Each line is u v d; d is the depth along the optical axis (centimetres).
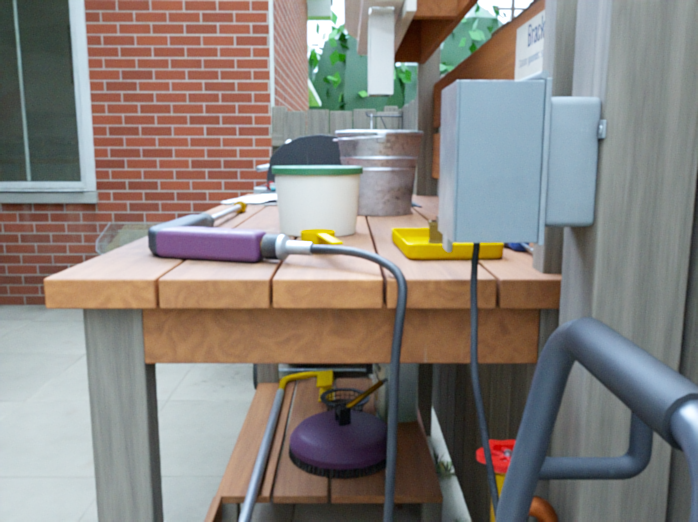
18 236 401.4
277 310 73.4
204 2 378.6
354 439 158.0
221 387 266.4
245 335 73.8
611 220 56.8
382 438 160.2
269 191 227.2
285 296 70.0
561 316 66.5
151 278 69.9
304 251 77.5
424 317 73.6
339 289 69.9
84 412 240.5
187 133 391.4
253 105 388.8
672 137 55.6
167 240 81.7
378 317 73.6
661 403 30.7
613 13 53.9
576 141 56.4
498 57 115.7
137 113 389.2
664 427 30.2
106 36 381.5
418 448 168.9
